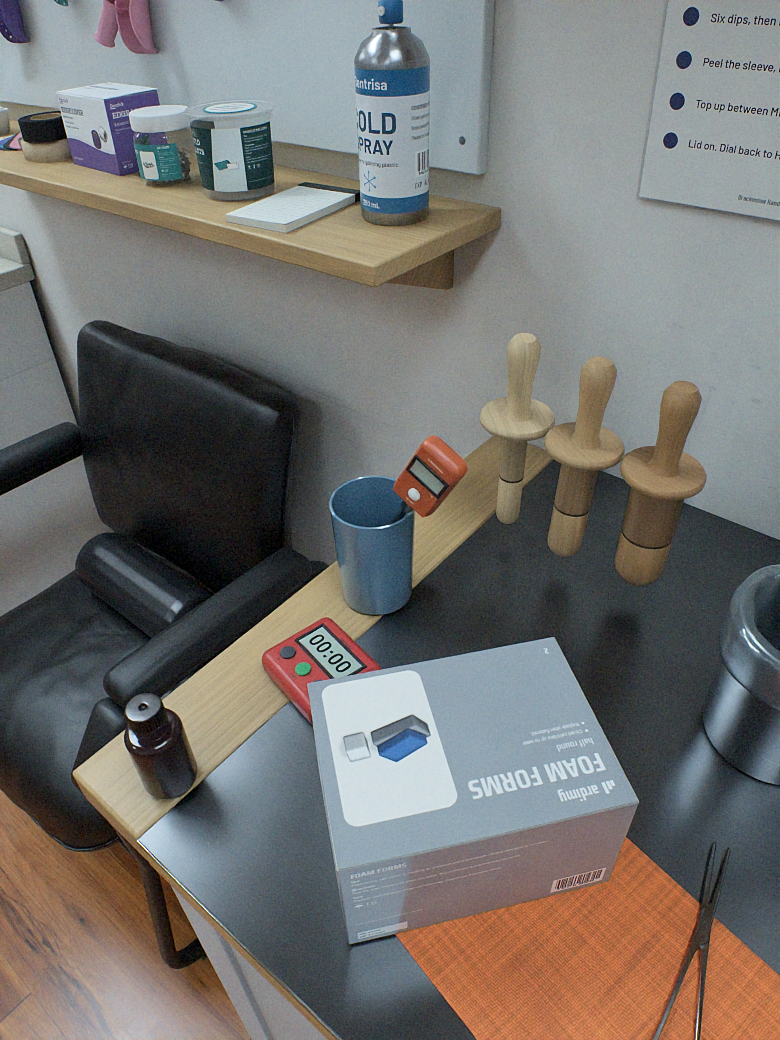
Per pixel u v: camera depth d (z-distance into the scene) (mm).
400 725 437
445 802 397
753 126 542
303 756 537
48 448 1258
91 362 1176
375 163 646
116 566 1192
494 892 428
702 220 605
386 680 463
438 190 755
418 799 399
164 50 876
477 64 641
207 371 1042
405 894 404
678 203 610
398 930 434
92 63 974
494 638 621
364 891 391
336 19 706
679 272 640
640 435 752
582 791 400
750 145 550
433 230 667
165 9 840
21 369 1497
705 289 633
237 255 1015
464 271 787
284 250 660
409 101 613
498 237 739
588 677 586
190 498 1107
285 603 659
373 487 633
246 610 943
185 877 468
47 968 1248
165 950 1151
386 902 405
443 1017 403
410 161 644
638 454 575
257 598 955
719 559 688
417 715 442
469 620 637
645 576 606
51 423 1600
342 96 749
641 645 610
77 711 1091
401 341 901
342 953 431
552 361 775
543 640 485
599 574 677
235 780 523
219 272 1061
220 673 599
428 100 630
